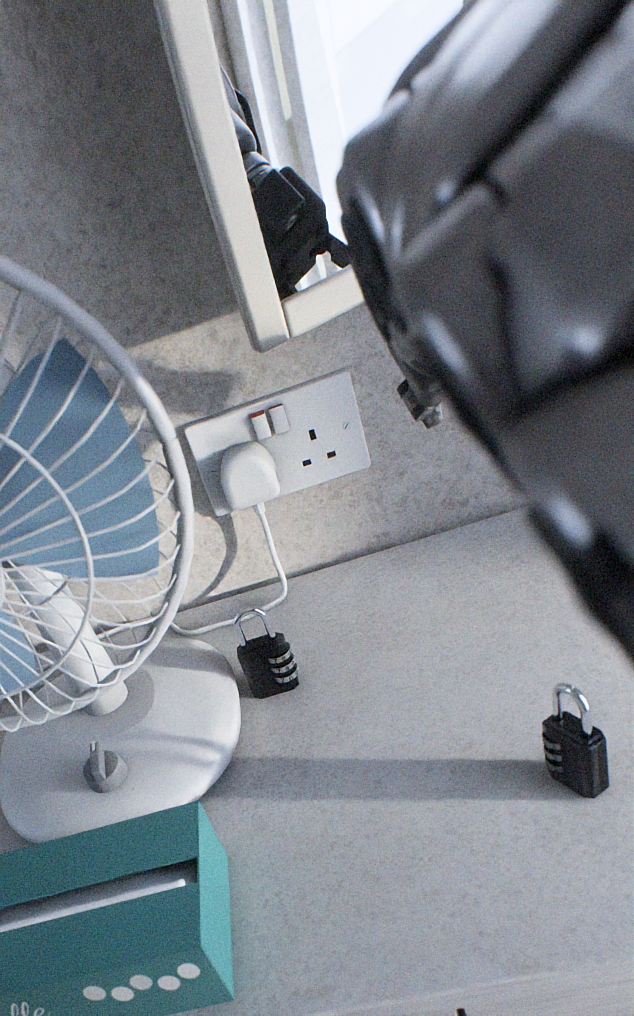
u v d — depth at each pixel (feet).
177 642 2.736
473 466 2.734
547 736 1.973
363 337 2.475
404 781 2.203
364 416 2.626
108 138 2.173
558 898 1.861
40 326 2.452
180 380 2.552
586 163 0.572
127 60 2.087
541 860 1.932
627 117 0.561
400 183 0.876
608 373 0.554
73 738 2.531
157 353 2.501
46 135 2.171
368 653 2.561
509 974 1.787
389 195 0.909
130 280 2.375
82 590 3.031
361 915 1.990
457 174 0.712
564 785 2.040
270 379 2.551
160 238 2.309
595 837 1.926
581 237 0.563
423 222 0.772
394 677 2.459
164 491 2.784
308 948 1.979
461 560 2.695
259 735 2.487
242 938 2.056
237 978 1.990
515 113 0.689
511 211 0.614
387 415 2.624
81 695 2.094
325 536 2.894
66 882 2.061
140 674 2.626
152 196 2.247
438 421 2.189
